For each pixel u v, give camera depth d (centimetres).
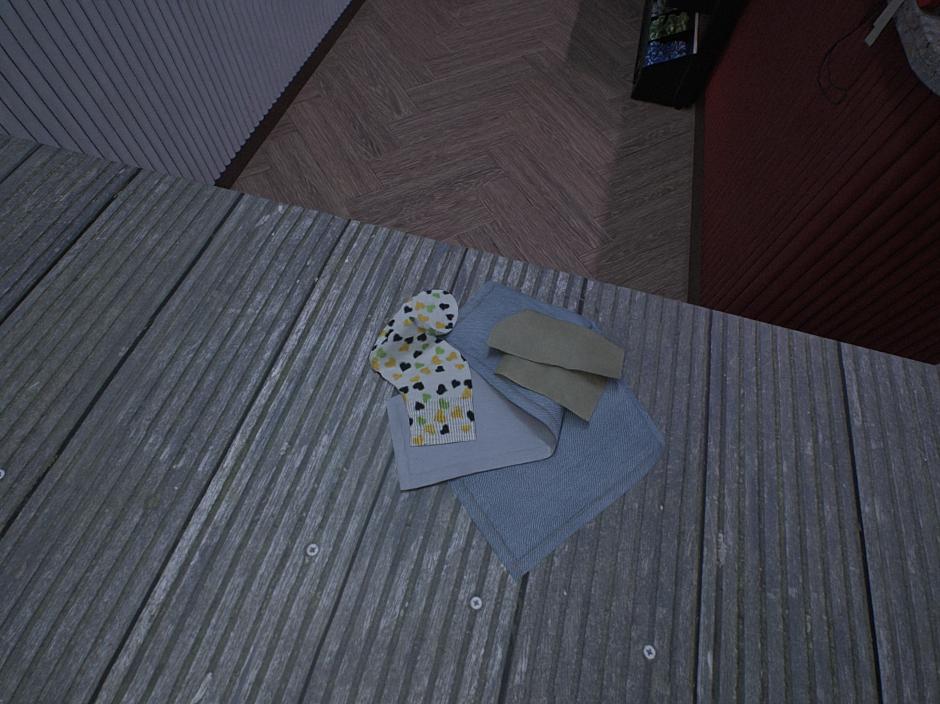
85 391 44.9
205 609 37.0
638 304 53.2
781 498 43.7
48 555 38.2
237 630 36.5
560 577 39.5
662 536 41.5
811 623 38.9
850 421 47.8
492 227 177.2
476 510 41.5
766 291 122.1
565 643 37.3
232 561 38.7
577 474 43.6
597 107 215.2
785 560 41.1
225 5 151.6
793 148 117.8
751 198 134.7
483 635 37.2
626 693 35.9
